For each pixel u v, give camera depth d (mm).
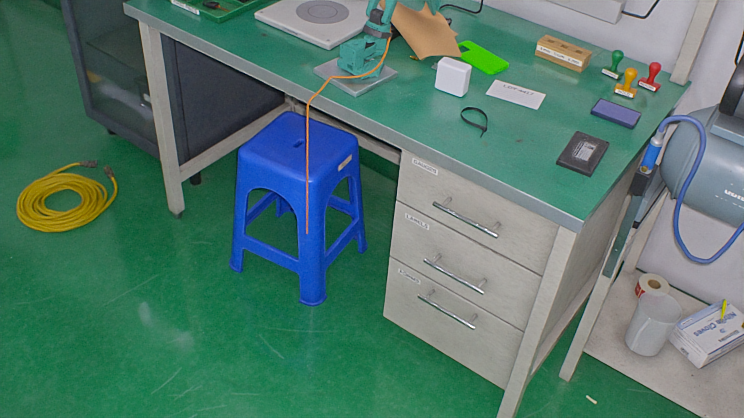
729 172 1511
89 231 2373
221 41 1784
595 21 1883
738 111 1478
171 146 2253
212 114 2438
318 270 2122
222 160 2708
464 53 1794
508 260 1606
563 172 1460
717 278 2050
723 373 1888
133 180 2587
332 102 1605
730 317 1956
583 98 1687
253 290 2223
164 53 2174
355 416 1906
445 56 1796
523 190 1407
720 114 1539
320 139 2074
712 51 1733
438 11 1990
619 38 1866
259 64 1709
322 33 1806
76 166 2627
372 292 2249
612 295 2083
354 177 2144
